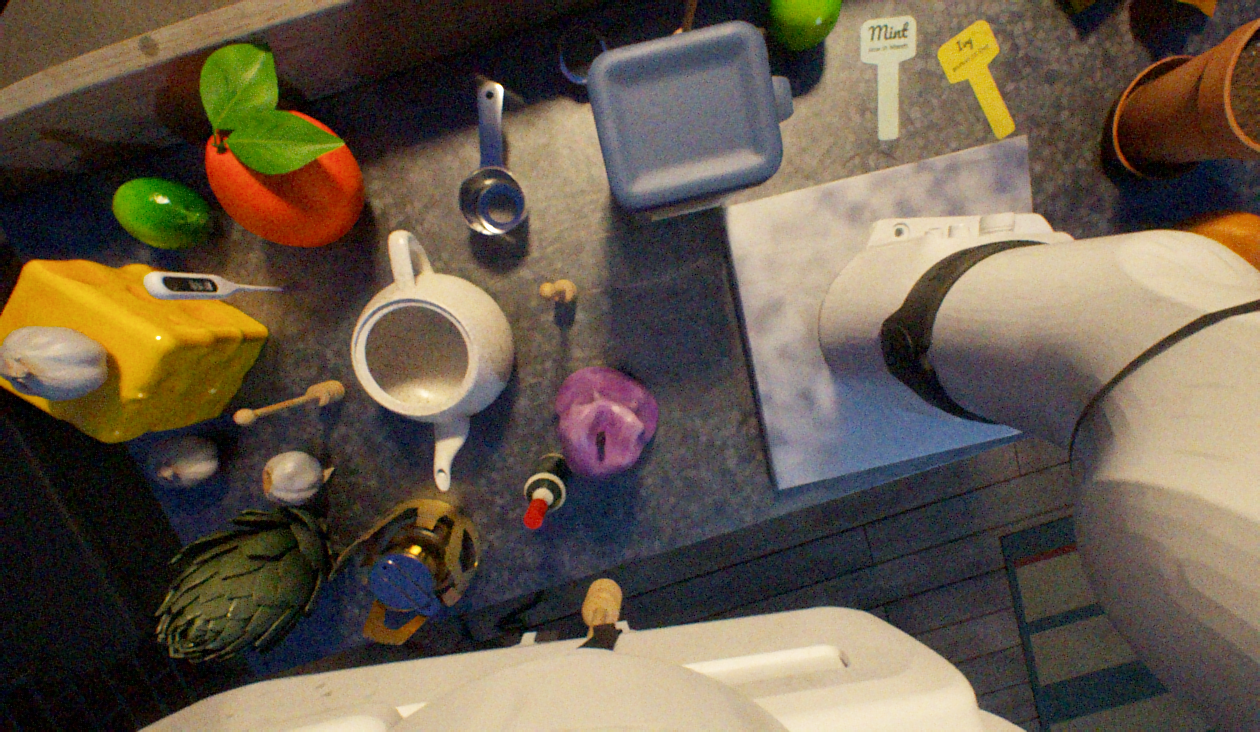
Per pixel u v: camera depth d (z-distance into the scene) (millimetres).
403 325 427
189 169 409
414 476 464
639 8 399
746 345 446
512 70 404
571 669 60
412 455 461
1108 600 132
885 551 1473
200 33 313
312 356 440
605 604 251
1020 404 233
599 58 271
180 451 417
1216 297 151
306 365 442
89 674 1153
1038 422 226
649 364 453
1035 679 1568
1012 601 1520
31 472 702
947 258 314
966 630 1534
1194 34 418
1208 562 105
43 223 413
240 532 418
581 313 442
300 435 453
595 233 430
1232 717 107
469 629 1472
